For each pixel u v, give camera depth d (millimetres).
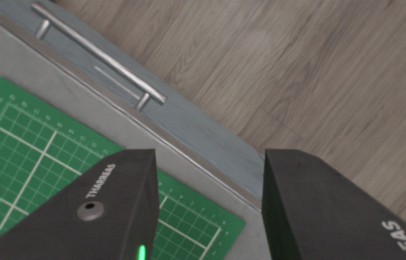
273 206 95
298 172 96
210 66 1111
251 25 1090
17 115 270
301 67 1103
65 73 268
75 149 272
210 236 279
